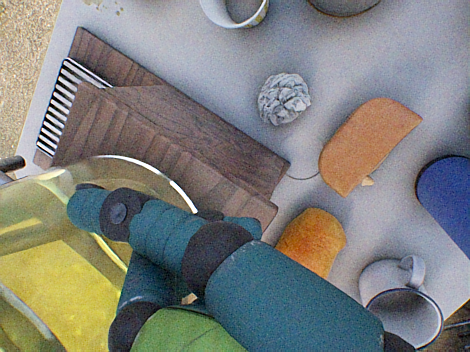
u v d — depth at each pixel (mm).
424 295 385
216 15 368
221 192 294
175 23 440
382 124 373
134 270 106
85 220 111
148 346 76
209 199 299
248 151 393
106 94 303
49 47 493
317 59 413
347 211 459
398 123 367
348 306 71
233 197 292
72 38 481
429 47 381
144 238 96
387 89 404
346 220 463
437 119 401
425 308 436
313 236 426
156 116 325
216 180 292
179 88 465
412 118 362
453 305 462
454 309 464
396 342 68
